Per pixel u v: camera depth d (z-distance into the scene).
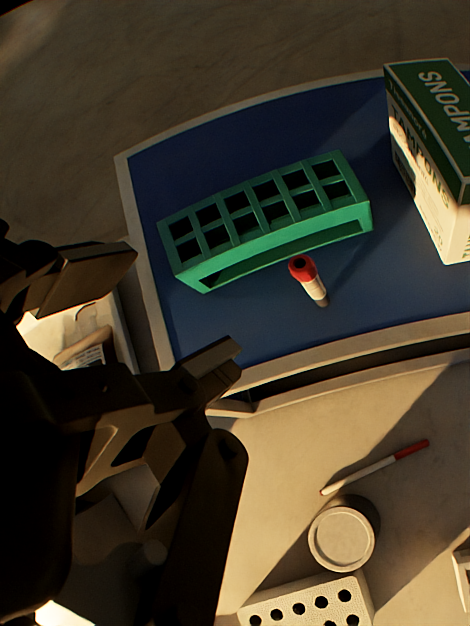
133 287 0.566
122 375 0.087
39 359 0.081
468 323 0.332
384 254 0.326
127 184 0.330
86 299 0.126
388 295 0.338
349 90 0.264
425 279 0.327
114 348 0.579
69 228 1.202
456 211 0.218
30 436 0.068
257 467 0.618
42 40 0.757
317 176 0.278
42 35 0.733
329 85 0.264
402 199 0.305
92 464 0.098
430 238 0.314
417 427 0.566
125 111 1.002
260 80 0.914
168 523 0.095
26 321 0.584
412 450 0.566
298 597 0.596
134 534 0.662
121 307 0.570
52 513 0.071
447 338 0.519
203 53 0.864
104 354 0.570
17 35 0.690
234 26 0.783
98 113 1.007
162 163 0.319
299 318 0.356
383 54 0.799
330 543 0.528
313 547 0.532
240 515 0.641
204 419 0.117
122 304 0.577
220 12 0.737
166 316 0.373
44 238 1.223
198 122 0.297
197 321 0.370
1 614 0.062
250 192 0.274
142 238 0.350
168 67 0.902
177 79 0.929
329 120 0.283
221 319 0.367
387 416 0.569
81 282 0.113
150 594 0.082
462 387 0.540
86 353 0.567
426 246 0.317
